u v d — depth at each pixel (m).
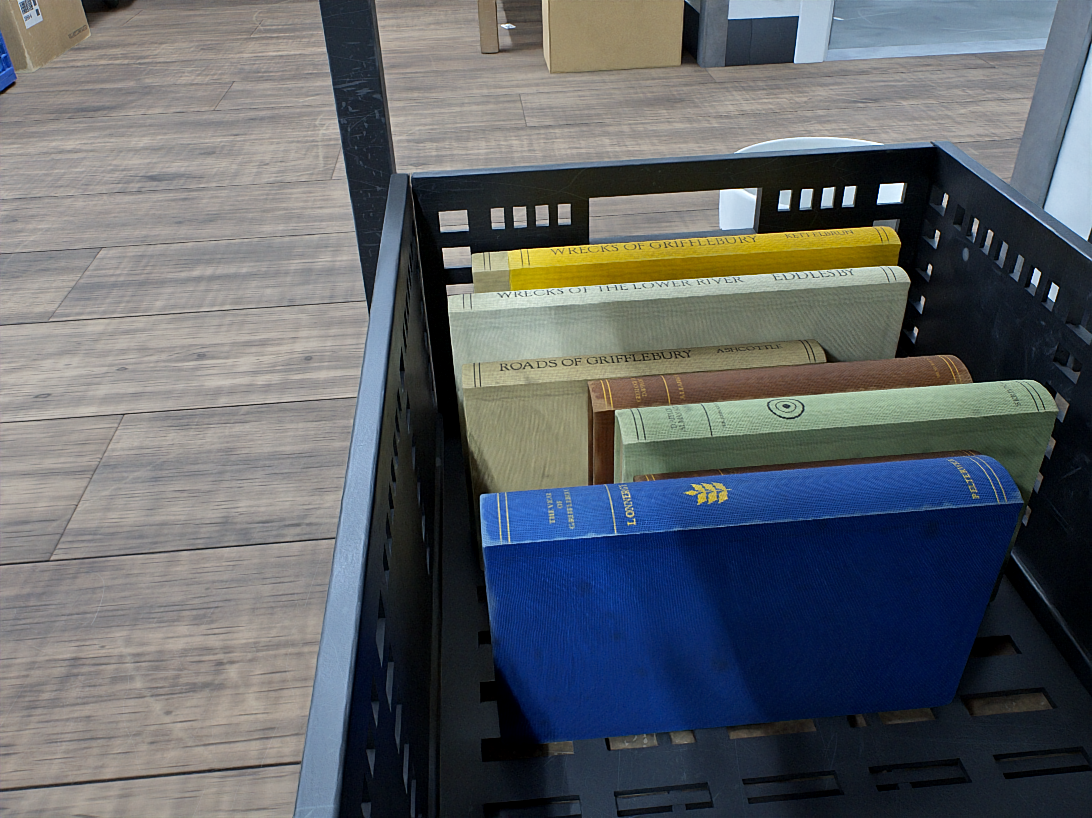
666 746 0.449
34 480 0.900
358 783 0.243
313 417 0.976
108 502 0.869
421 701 0.416
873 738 0.449
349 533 0.300
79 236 1.395
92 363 1.083
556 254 0.545
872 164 0.588
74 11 2.468
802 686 0.443
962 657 0.440
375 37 0.547
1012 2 2.542
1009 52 2.109
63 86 2.119
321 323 1.146
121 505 0.865
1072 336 0.465
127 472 0.907
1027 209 0.499
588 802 0.425
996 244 0.528
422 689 0.424
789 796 0.432
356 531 0.301
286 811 0.601
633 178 0.580
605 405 0.459
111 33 2.573
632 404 0.459
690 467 0.445
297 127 1.810
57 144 1.768
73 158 1.696
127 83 2.124
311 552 0.804
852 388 0.465
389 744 0.305
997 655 0.501
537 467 0.511
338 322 1.147
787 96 1.879
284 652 0.712
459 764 0.444
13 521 0.850
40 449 0.943
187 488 0.883
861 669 0.439
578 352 0.502
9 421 0.988
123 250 1.347
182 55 2.332
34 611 0.756
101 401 1.014
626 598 0.397
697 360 0.488
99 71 2.224
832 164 0.586
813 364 0.483
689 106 1.843
